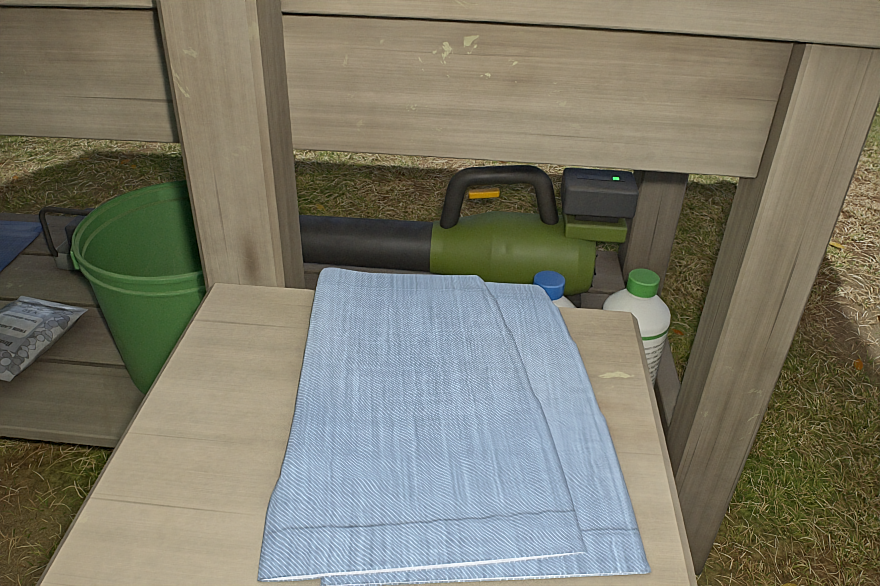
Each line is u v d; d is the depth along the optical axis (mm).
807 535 1097
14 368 1045
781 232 713
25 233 1404
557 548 356
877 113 2628
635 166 717
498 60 669
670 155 707
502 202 1952
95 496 380
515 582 346
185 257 1150
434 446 410
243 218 614
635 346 498
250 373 465
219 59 538
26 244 1372
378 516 369
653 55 655
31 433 988
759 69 653
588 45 655
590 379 469
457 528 364
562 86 678
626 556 356
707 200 2015
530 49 661
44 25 683
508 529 365
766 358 801
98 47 691
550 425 430
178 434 419
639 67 662
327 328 486
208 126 569
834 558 1051
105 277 888
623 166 718
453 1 588
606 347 497
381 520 367
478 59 670
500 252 1185
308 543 354
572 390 455
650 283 904
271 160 588
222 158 584
